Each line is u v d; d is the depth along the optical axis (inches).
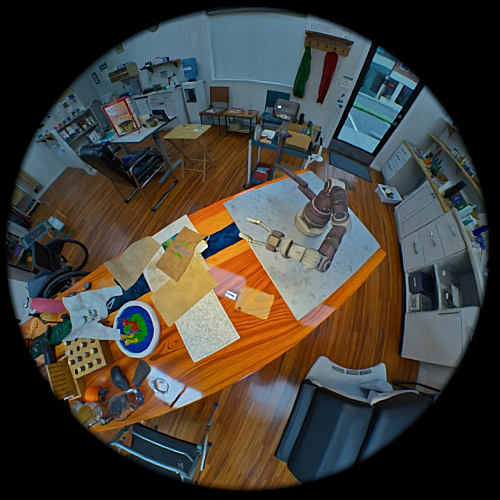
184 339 19.24
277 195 30.60
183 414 32.52
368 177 83.30
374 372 36.66
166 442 16.99
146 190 71.69
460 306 24.41
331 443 13.03
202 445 18.35
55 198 74.03
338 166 85.05
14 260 34.53
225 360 18.41
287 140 43.22
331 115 72.49
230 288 22.90
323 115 74.77
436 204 38.76
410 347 34.14
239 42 48.62
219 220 28.05
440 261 33.92
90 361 14.36
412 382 32.51
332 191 17.22
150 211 65.41
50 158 73.57
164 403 14.83
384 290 51.41
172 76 65.95
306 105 73.26
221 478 21.39
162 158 58.89
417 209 49.87
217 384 16.83
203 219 28.09
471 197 29.24
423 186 46.52
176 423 30.70
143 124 49.89
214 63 62.99
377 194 76.65
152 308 20.63
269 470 23.38
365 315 47.43
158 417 30.89
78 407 11.28
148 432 17.52
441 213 36.02
